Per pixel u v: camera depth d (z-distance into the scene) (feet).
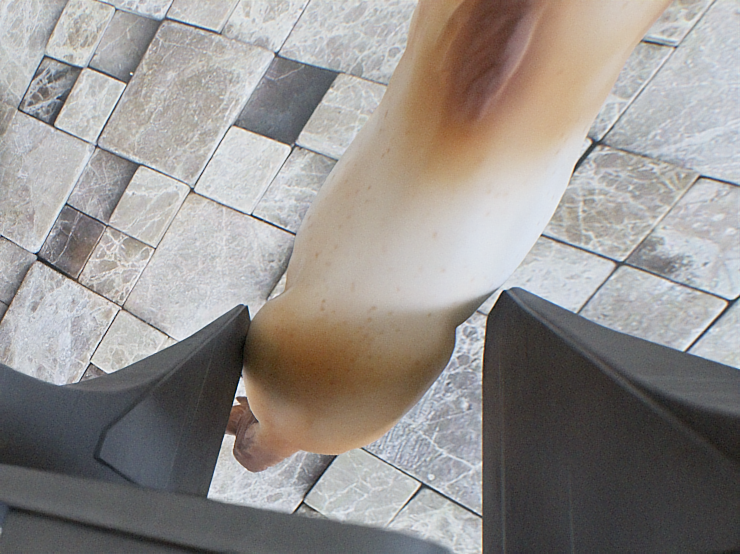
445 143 0.265
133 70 1.115
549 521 0.227
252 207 0.998
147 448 0.272
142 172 1.105
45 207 1.222
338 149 0.927
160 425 0.283
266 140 0.985
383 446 0.894
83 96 1.173
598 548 0.186
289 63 0.965
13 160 1.266
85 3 1.170
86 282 1.170
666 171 0.729
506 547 0.276
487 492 0.316
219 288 1.028
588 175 0.768
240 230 1.008
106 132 1.146
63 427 0.194
